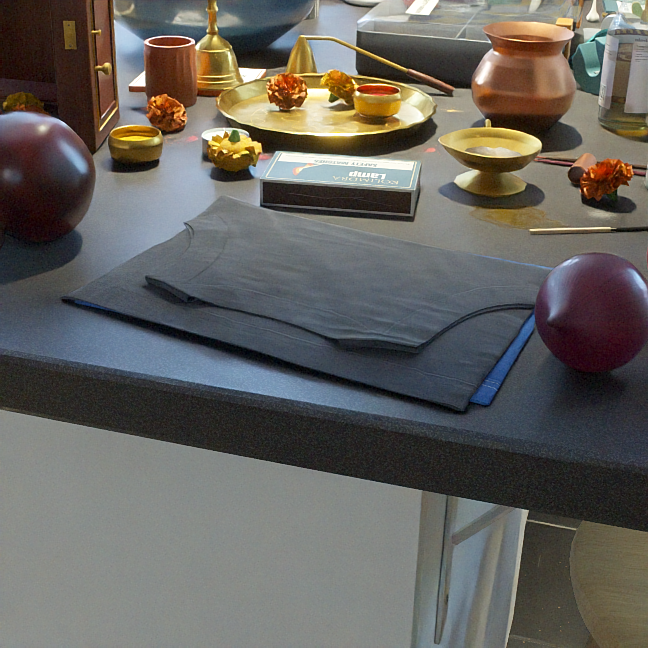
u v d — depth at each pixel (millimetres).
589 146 945
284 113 1007
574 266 577
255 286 664
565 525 1970
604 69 976
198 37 1141
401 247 720
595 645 1311
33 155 688
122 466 645
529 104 937
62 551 690
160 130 961
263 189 801
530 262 726
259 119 990
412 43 1103
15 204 694
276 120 988
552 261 728
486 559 1068
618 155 925
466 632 980
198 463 627
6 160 687
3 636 741
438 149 929
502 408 563
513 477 542
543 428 547
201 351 610
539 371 597
